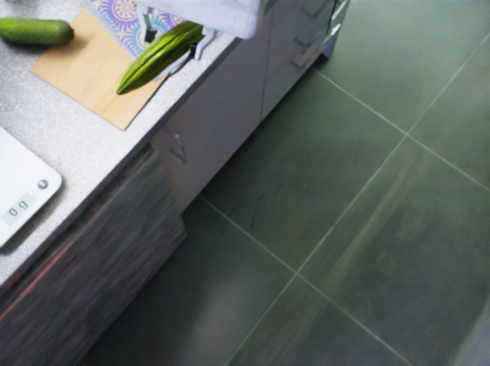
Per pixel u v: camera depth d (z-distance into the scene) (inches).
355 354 70.40
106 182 41.30
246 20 27.47
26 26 41.71
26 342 47.48
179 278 72.85
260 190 76.40
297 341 70.75
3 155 40.11
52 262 40.84
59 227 39.70
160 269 73.16
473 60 82.35
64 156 40.89
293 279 72.98
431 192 76.56
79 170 40.59
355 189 76.58
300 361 70.08
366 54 82.55
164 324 71.18
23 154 40.15
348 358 70.26
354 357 70.30
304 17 58.89
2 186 39.46
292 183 76.74
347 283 72.89
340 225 75.10
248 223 75.05
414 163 77.74
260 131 78.92
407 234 74.85
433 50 82.79
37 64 42.78
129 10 44.02
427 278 73.21
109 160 40.84
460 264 73.79
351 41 83.15
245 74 54.63
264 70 59.06
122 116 41.65
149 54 28.52
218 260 73.57
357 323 71.49
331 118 79.59
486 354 70.65
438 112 79.97
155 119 41.81
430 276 73.29
